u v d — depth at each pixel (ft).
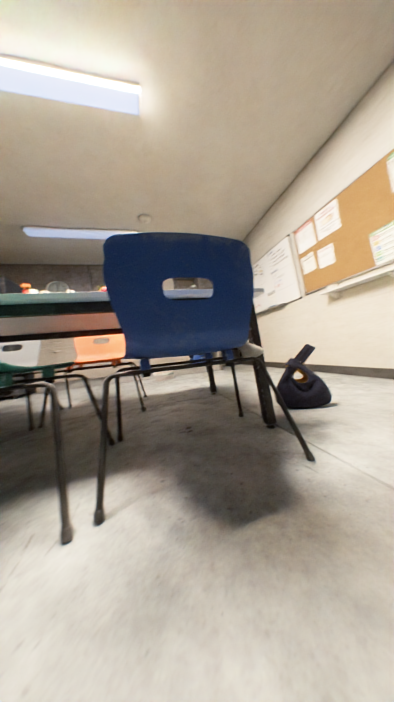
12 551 1.258
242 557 1.086
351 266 5.156
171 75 3.757
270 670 0.702
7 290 7.767
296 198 6.511
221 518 1.347
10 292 7.931
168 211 7.365
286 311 7.777
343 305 5.567
